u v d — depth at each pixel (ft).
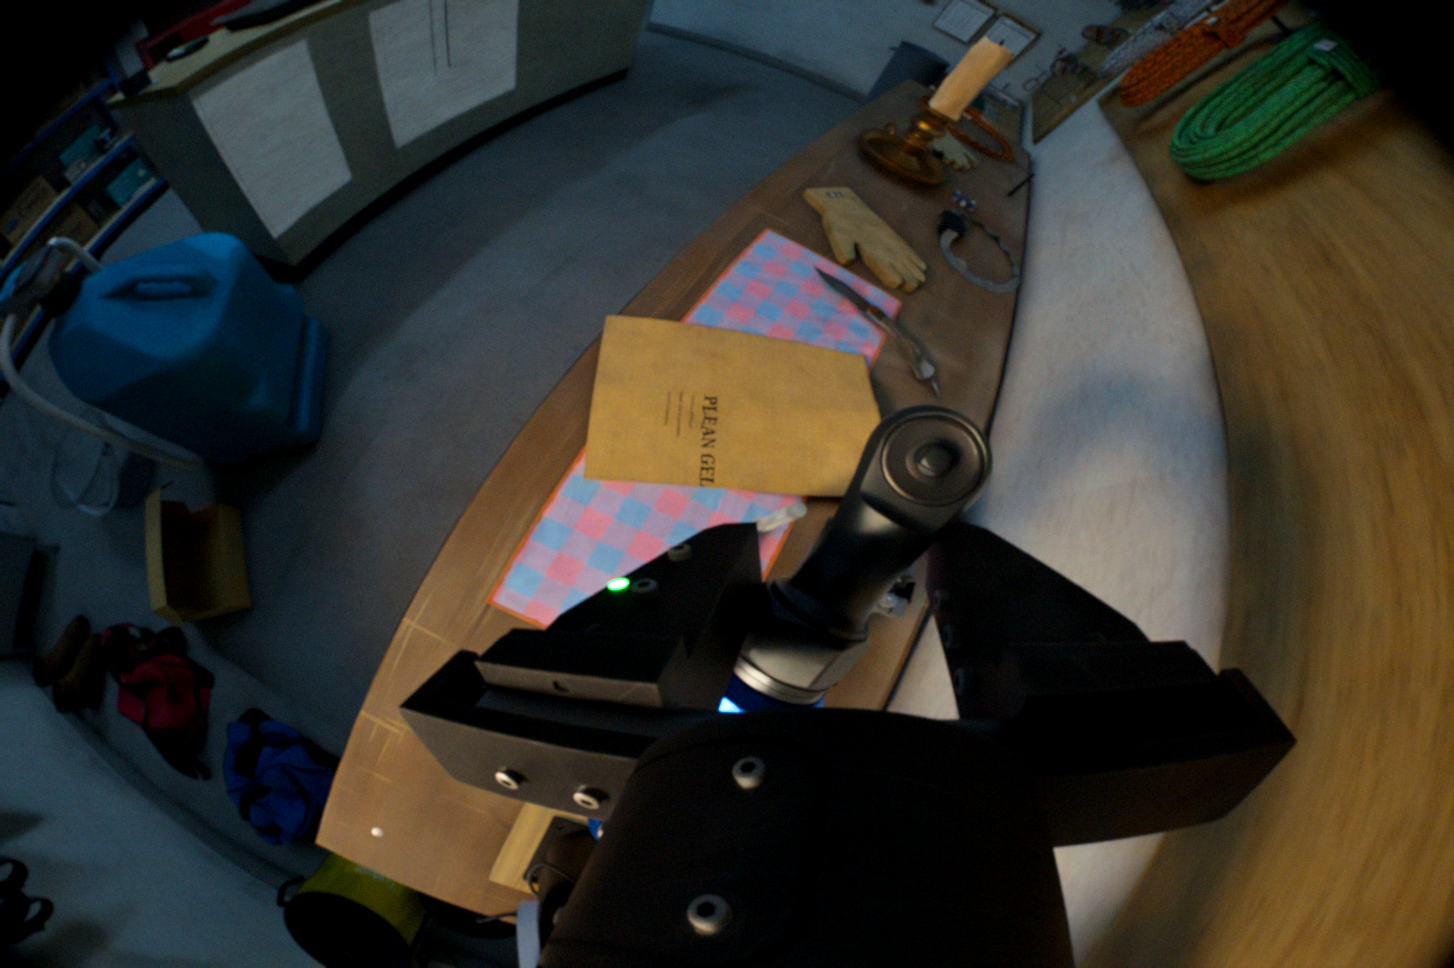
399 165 2.925
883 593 0.403
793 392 1.567
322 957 1.589
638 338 1.444
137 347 1.152
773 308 1.622
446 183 3.570
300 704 2.800
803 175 1.820
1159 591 0.880
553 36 2.633
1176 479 0.944
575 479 1.350
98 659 1.913
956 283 1.981
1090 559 1.139
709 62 5.064
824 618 0.392
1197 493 0.865
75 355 0.855
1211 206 0.838
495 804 1.163
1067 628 0.244
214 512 2.573
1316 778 0.324
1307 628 0.461
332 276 3.156
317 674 2.891
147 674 1.989
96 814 1.128
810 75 5.542
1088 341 1.510
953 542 0.374
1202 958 0.290
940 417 0.350
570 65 3.365
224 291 1.552
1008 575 0.312
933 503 0.366
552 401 1.361
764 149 4.885
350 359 3.207
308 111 1.456
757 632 0.407
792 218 1.740
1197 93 0.750
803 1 3.672
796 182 1.795
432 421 3.408
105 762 1.645
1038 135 2.927
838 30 4.234
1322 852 0.238
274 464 2.930
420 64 1.865
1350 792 0.251
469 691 0.269
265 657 2.747
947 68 4.399
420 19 1.304
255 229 2.157
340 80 1.402
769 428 1.526
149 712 1.971
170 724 2.012
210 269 1.430
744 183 4.657
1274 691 0.480
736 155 4.718
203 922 1.227
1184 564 0.839
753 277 1.619
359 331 3.242
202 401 1.810
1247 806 0.416
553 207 3.910
